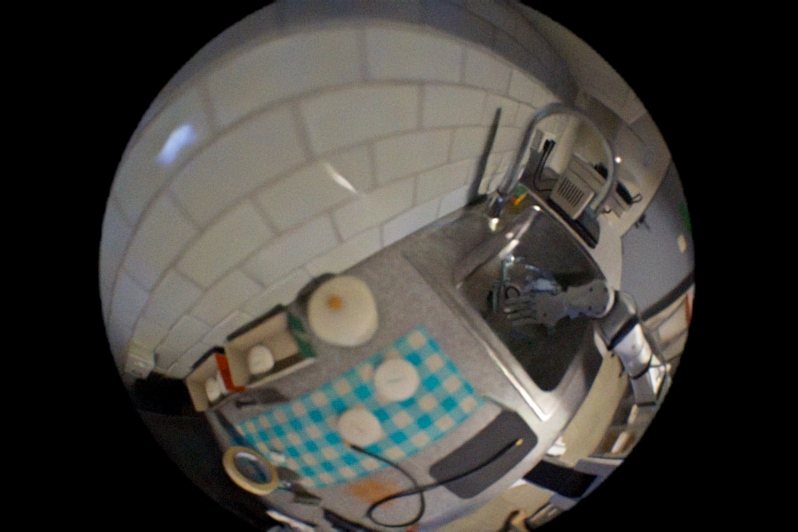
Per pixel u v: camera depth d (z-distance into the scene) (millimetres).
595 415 554
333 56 75
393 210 311
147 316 75
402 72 119
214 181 101
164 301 105
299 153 147
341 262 333
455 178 338
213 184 102
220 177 103
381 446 199
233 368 207
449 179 330
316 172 177
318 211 220
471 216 435
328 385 252
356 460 182
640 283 613
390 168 234
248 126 89
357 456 186
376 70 107
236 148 96
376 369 269
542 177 599
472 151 295
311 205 206
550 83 175
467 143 270
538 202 486
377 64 101
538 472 198
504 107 224
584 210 436
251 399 219
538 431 179
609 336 169
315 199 203
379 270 361
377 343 292
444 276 351
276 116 100
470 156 305
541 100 233
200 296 162
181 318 144
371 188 245
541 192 529
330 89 107
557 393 212
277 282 264
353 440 198
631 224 560
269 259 220
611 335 165
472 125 239
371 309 245
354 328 229
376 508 113
